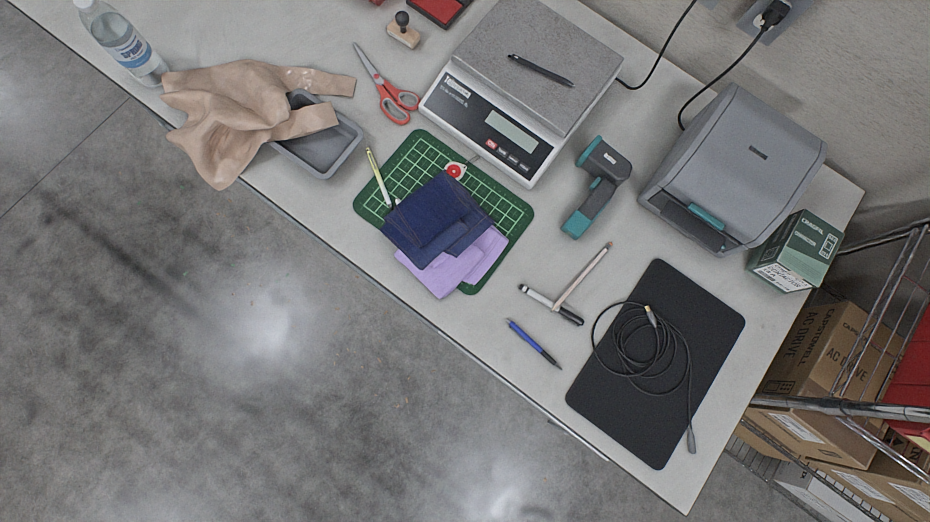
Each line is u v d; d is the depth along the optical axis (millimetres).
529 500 1677
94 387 1671
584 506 1684
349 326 1774
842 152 1036
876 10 788
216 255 1802
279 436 1673
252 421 1678
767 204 827
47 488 1592
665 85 1055
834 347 1078
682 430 884
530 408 1748
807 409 949
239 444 1659
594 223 971
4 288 1727
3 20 1966
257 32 1021
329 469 1659
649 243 968
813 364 1070
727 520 1704
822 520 1724
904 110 887
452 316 910
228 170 949
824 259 881
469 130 960
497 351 900
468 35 952
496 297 923
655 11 1041
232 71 980
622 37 1077
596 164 934
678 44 1072
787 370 1133
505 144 951
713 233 892
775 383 1140
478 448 1705
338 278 1812
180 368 1703
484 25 959
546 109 925
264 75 954
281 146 929
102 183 1837
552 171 991
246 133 962
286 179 951
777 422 1127
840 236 893
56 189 1821
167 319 1738
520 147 947
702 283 956
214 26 1018
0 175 1820
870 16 800
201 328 1739
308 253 1826
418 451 1690
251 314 1761
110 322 1724
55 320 1713
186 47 1002
